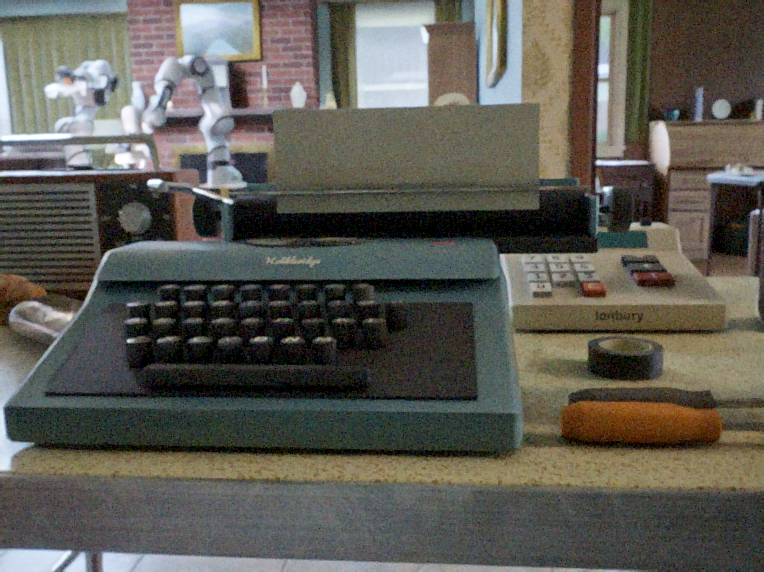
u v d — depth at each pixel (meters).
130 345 0.436
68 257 0.840
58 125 4.095
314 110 0.577
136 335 0.455
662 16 6.248
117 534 0.388
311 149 0.582
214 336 0.451
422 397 0.402
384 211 0.591
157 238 0.826
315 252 0.519
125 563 1.660
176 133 6.385
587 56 2.222
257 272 0.509
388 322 0.460
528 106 0.560
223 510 0.380
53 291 0.852
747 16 6.184
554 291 0.681
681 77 6.321
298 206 0.592
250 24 6.202
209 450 0.414
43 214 0.833
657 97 6.370
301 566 1.632
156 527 0.385
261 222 0.603
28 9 6.765
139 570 1.631
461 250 0.509
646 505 0.357
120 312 0.494
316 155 0.583
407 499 0.369
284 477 0.379
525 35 2.242
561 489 0.360
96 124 6.397
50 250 0.841
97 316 0.496
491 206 0.577
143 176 0.817
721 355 0.578
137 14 6.292
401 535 0.373
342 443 0.402
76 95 3.762
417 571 1.602
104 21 6.639
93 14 6.715
